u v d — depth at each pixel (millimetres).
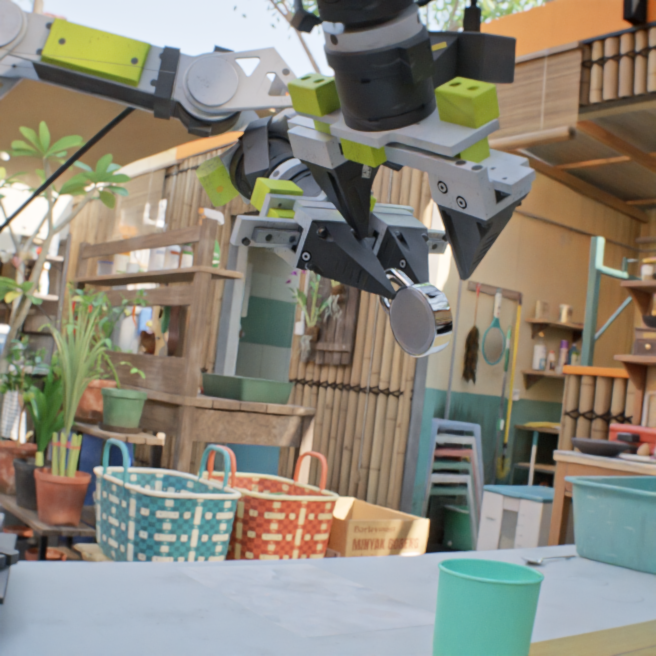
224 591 856
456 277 5549
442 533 5556
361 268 609
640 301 3290
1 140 6202
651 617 907
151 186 7389
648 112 4821
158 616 739
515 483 5941
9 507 3038
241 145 731
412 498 4557
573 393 3667
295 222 625
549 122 4114
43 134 3915
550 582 1061
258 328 7555
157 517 2187
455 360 5566
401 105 500
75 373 2861
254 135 719
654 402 3276
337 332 5011
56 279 5775
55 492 2789
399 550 2655
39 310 5948
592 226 6351
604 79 3693
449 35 549
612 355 6537
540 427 5809
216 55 697
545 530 3147
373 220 668
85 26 681
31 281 4083
